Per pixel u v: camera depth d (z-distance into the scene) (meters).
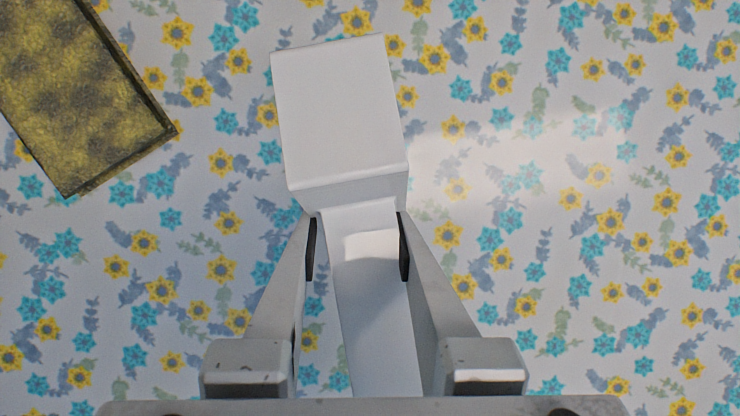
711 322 0.330
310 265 0.153
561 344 0.326
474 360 0.097
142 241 0.303
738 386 0.337
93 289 0.305
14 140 0.292
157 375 0.313
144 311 0.308
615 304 0.325
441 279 0.134
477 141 0.308
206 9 0.290
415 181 0.308
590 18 0.303
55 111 0.271
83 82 0.270
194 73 0.294
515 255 0.317
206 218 0.304
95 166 0.275
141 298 0.307
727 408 0.338
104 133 0.274
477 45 0.301
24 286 0.302
